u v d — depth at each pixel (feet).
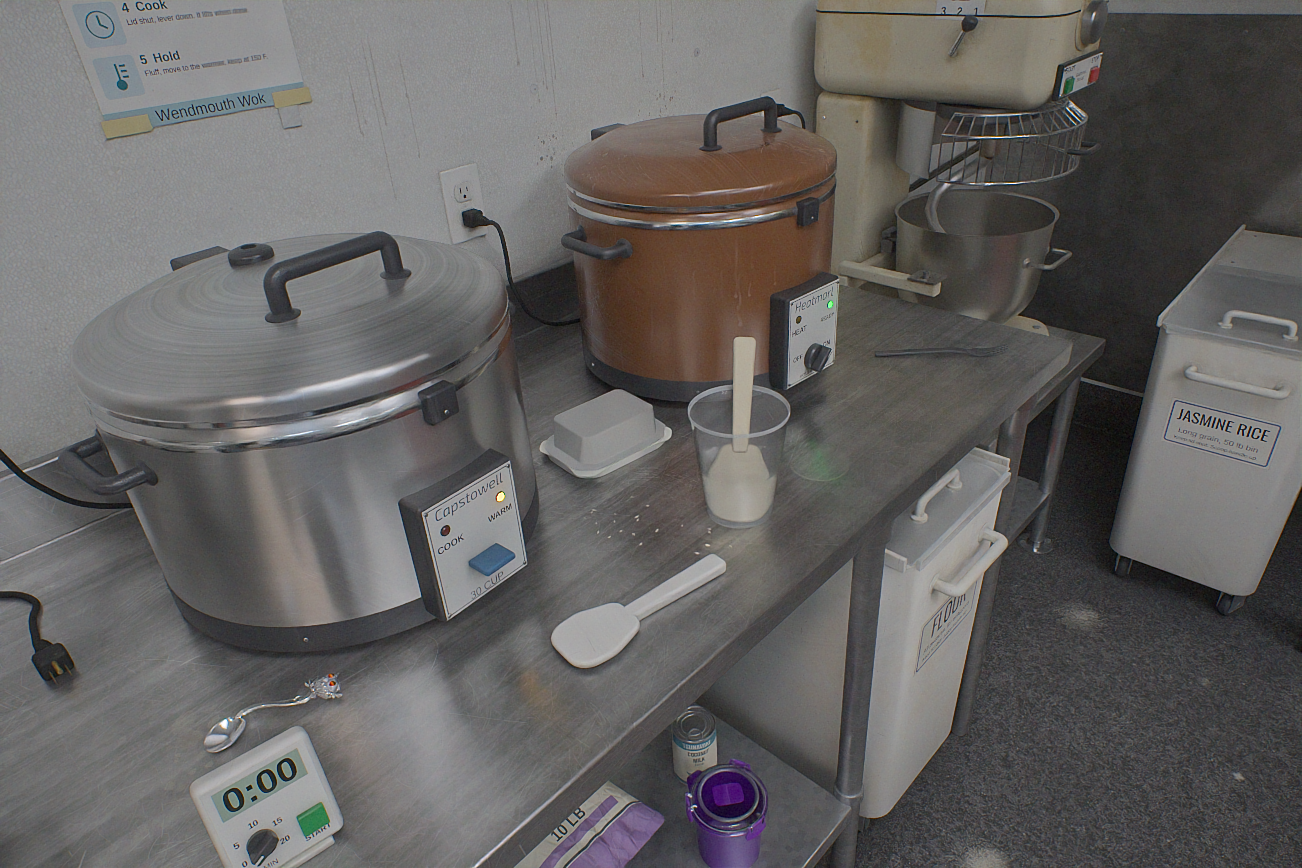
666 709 2.673
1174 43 7.462
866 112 5.866
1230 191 7.621
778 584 3.059
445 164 4.376
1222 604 6.795
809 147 3.887
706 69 5.525
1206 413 6.117
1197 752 5.849
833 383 4.296
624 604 3.014
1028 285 5.856
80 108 3.220
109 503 3.526
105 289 3.461
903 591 4.172
